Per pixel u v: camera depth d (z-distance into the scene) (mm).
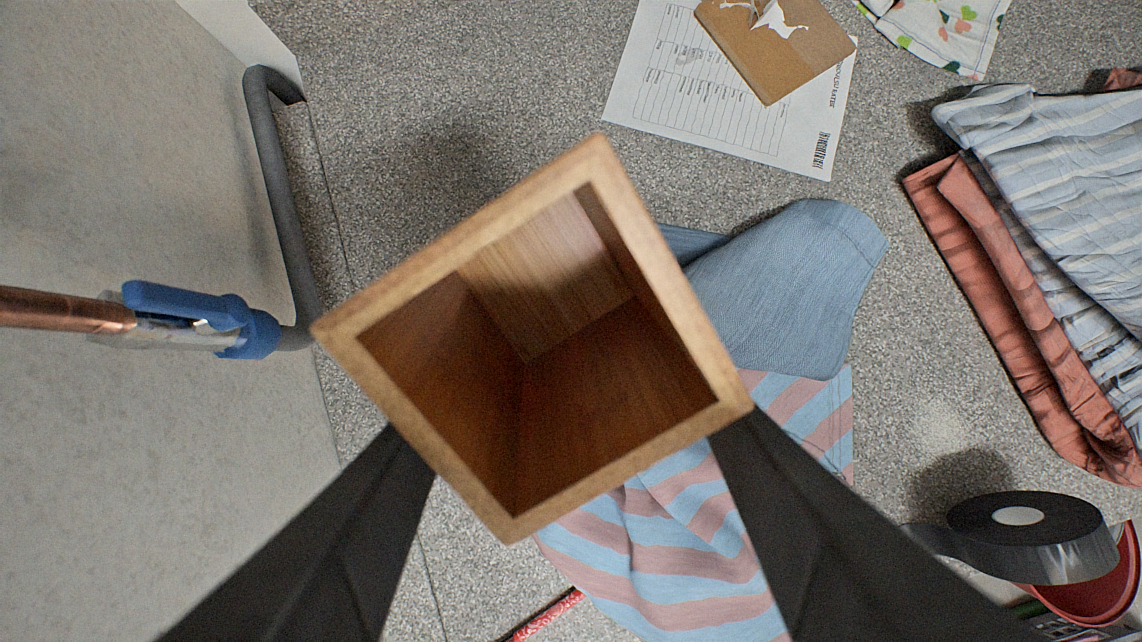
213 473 250
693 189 389
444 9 418
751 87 397
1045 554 271
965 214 341
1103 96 363
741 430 100
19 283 185
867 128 392
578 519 337
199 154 321
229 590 62
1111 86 374
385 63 413
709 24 404
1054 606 936
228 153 354
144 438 217
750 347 337
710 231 383
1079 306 324
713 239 379
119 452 204
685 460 323
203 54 362
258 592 61
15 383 173
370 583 78
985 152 338
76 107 236
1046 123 345
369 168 400
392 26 417
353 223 393
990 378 361
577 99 403
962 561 318
